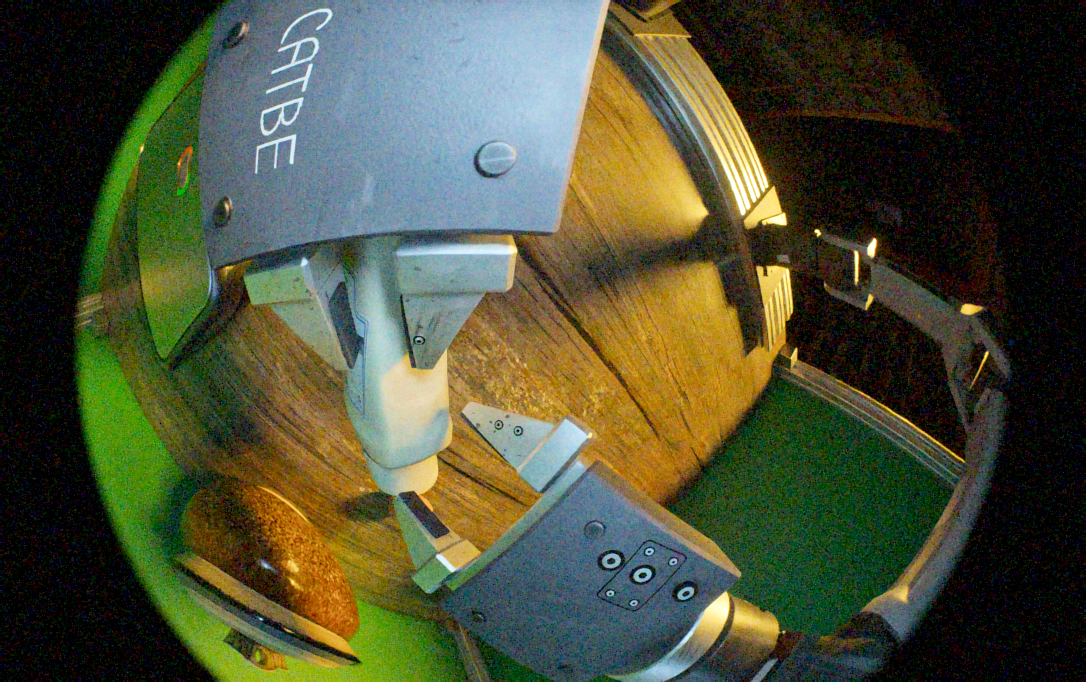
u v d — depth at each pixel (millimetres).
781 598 171
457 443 263
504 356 253
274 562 90
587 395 298
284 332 172
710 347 353
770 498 344
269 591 62
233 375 150
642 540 67
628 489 90
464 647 339
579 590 65
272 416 181
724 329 356
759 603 195
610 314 278
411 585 315
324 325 63
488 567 74
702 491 457
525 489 312
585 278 257
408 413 98
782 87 539
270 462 186
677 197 265
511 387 265
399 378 94
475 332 238
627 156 232
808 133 1578
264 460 182
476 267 60
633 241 263
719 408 414
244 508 106
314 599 99
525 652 58
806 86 400
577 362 281
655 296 292
